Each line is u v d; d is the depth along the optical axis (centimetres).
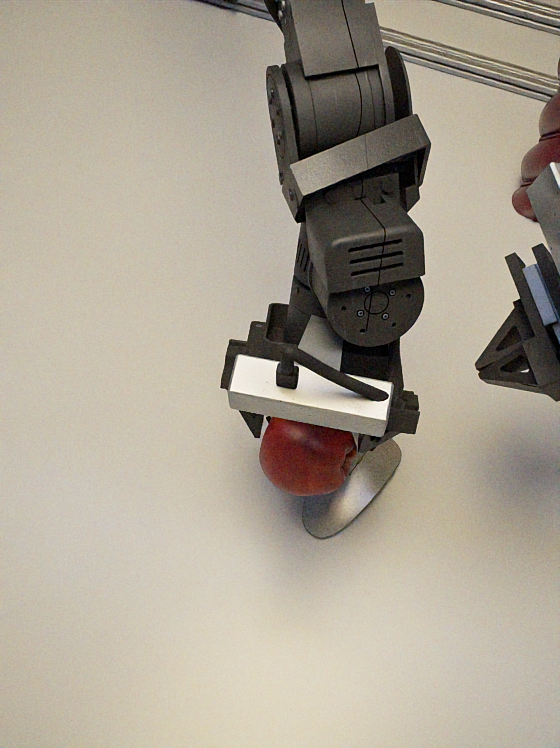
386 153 53.7
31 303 91.2
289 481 65.4
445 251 93.6
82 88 102.8
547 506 82.1
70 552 80.5
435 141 99.5
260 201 96.3
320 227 52.8
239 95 102.4
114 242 94.2
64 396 86.8
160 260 93.2
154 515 81.9
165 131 100.3
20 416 86.0
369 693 75.4
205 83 103.1
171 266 92.9
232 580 79.4
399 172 56.5
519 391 86.9
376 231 50.9
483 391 86.9
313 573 79.6
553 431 85.1
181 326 90.0
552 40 105.6
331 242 50.8
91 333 89.7
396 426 62.7
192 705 75.1
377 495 82.6
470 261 93.0
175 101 102.0
